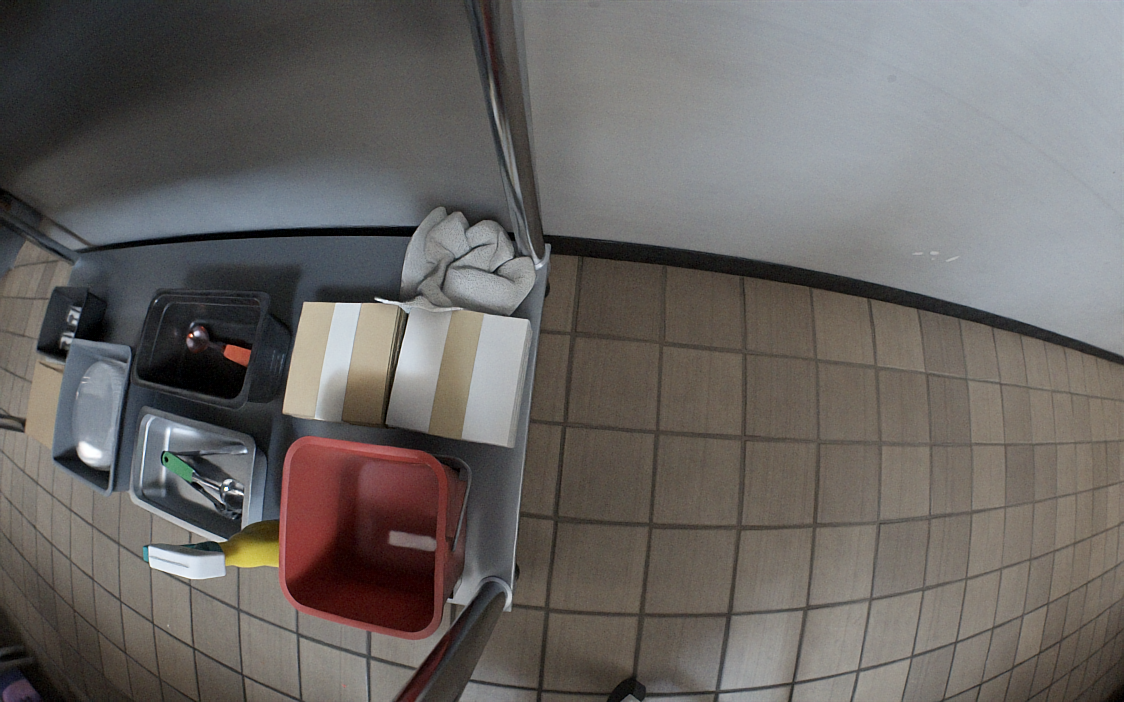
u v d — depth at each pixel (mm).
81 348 486
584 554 636
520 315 594
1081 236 371
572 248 735
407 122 442
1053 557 622
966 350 753
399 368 519
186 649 523
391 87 384
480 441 504
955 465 685
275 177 530
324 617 334
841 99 339
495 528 521
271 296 591
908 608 609
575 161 511
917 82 283
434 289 549
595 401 699
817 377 724
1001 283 586
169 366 524
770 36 290
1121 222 294
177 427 522
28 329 676
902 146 373
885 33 247
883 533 650
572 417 691
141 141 377
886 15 229
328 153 489
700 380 715
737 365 724
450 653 275
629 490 665
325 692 541
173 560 245
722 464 680
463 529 493
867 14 236
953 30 211
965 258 549
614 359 718
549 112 428
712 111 399
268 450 529
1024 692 518
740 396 710
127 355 497
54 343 522
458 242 574
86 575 522
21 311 689
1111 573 587
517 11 229
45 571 489
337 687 547
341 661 562
